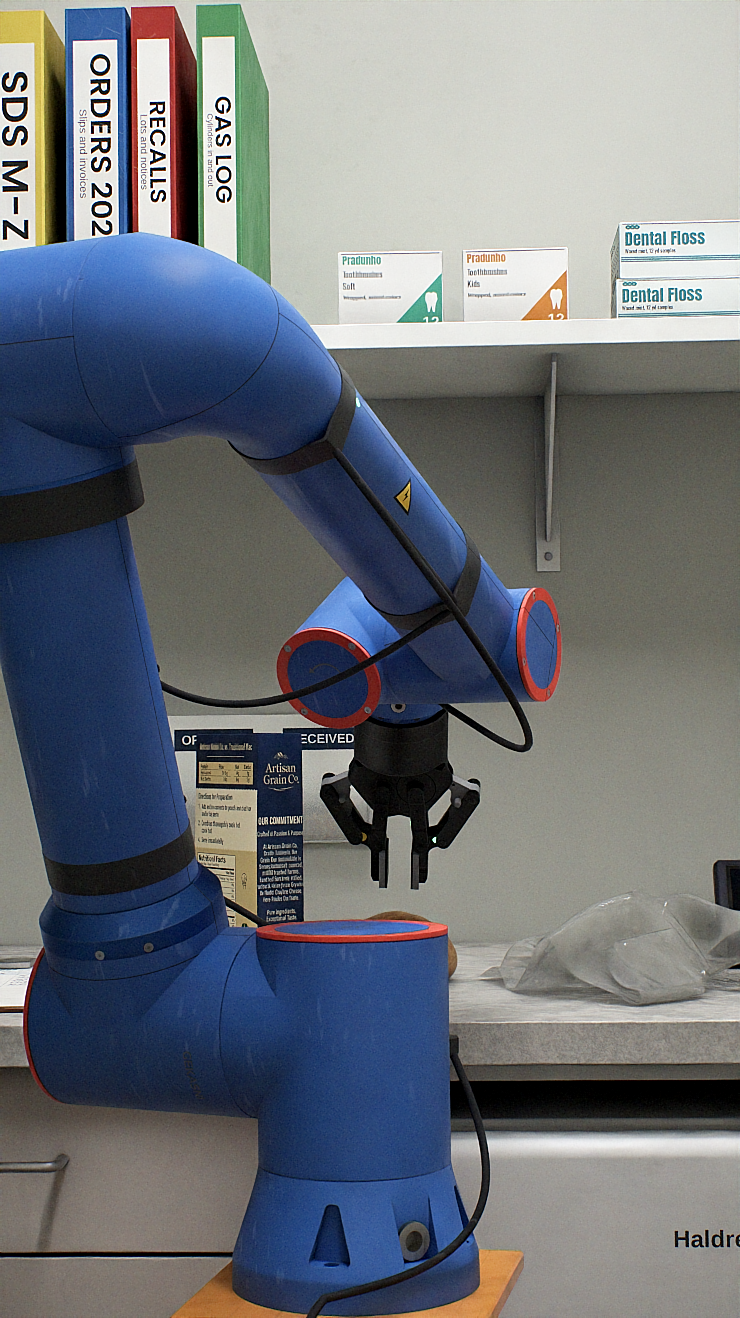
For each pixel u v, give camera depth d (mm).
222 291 1092
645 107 2071
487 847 2050
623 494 2057
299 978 1185
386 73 2085
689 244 1866
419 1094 1189
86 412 1108
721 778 2041
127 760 1203
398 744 1584
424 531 1262
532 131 2076
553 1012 1504
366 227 2080
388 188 2080
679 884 2039
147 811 1216
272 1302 1170
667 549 2053
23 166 1835
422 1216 1184
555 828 2047
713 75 2069
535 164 2074
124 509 1171
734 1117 1510
